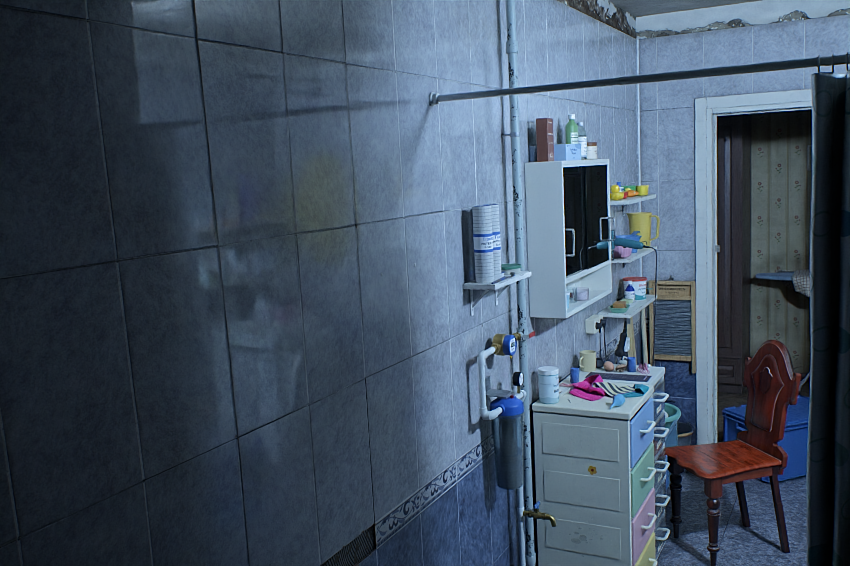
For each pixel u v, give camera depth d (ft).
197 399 5.243
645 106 15.372
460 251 8.667
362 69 6.898
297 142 6.122
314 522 6.412
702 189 15.081
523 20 10.140
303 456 6.267
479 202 9.075
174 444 5.074
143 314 4.832
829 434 6.768
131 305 4.750
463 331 8.770
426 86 7.918
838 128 6.621
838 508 6.634
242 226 5.593
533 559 10.203
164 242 4.966
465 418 8.860
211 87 5.299
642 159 15.542
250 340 5.689
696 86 14.902
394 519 7.532
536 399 10.831
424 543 8.070
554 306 10.353
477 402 9.135
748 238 20.722
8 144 4.044
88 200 4.470
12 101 4.058
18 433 4.125
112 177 4.611
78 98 4.400
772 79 14.309
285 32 5.965
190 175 5.150
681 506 13.919
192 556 5.232
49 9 4.233
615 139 14.060
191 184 5.159
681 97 15.051
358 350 6.930
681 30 14.892
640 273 15.854
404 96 7.542
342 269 6.687
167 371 5.009
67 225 4.354
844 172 6.288
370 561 7.171
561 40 11.429
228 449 5.513
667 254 15.589
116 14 4.614
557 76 11.310
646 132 15.433
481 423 9.243
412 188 7.709
